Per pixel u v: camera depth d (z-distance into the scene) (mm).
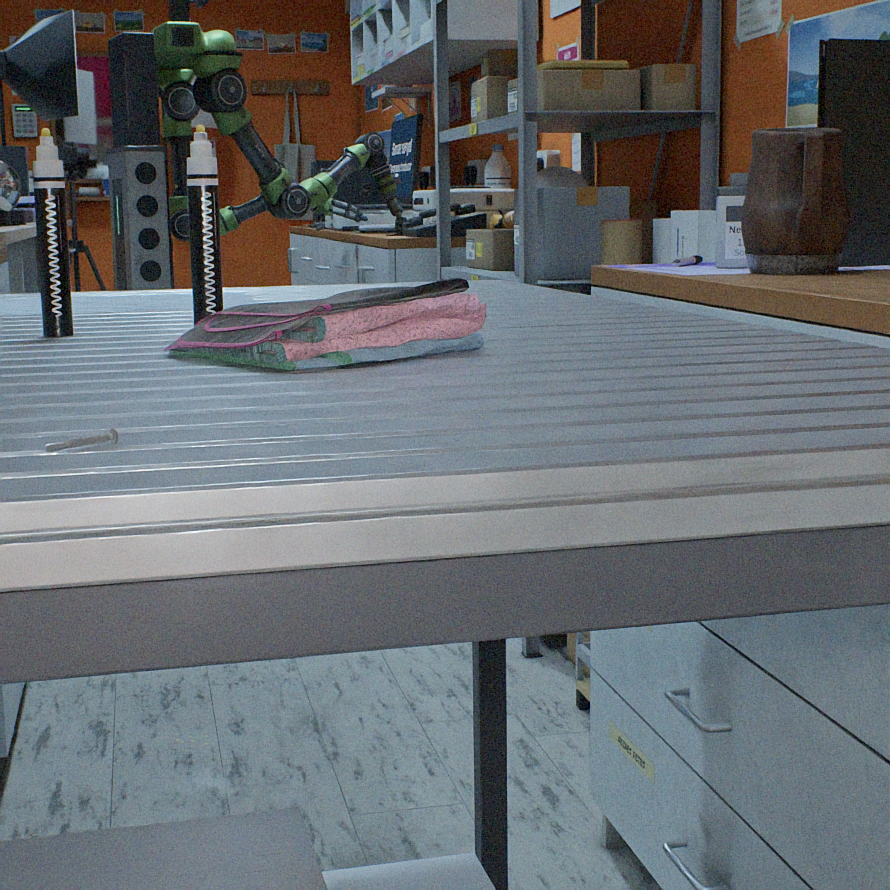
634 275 1876
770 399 615
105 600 449
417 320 797
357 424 563
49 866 1140
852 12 2468
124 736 2690
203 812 2347
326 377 717
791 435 521
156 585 452
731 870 1655
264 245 7785
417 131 5251
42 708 2848
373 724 2732
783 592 506
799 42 2667
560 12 4096
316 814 2333
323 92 7705
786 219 1703
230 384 697
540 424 559
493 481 467
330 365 764
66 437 543
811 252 1712
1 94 6076
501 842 1657
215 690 2937
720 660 1655
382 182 4334
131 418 589
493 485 467
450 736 2664
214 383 700
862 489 496
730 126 2994
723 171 3042
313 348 752
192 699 2886
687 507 481
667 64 3019
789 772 1489
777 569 504
